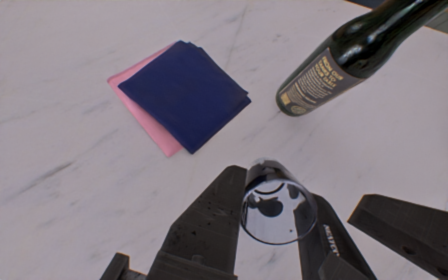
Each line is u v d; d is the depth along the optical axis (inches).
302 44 13.18
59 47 9.57
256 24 12.70
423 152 13.35
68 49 9.64
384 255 10.85
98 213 8.31
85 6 10.38
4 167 7.94
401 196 12.06
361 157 12.07
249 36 12.34
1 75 8.71
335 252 4.24
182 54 10.60
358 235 10.78
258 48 12.27
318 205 5.21
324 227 4.69
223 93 10.59
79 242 7.92
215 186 4.65
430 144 13.68
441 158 13.60
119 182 8.77
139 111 9.37
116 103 9.55
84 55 9.75
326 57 7.28
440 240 3.75
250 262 9.21
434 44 16.61
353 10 15.26
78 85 9.35
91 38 10.04
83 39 9.93
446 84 15.68
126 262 2.95
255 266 9.22
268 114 11.30
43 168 8.24
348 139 12.17
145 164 9.20
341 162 11.65
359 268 4.12
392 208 4.32
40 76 9.06
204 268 2.99
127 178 8.89
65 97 9.09
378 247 10.88
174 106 9.82
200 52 11.03
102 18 10.43
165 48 10.77
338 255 4.20
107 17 10.51
